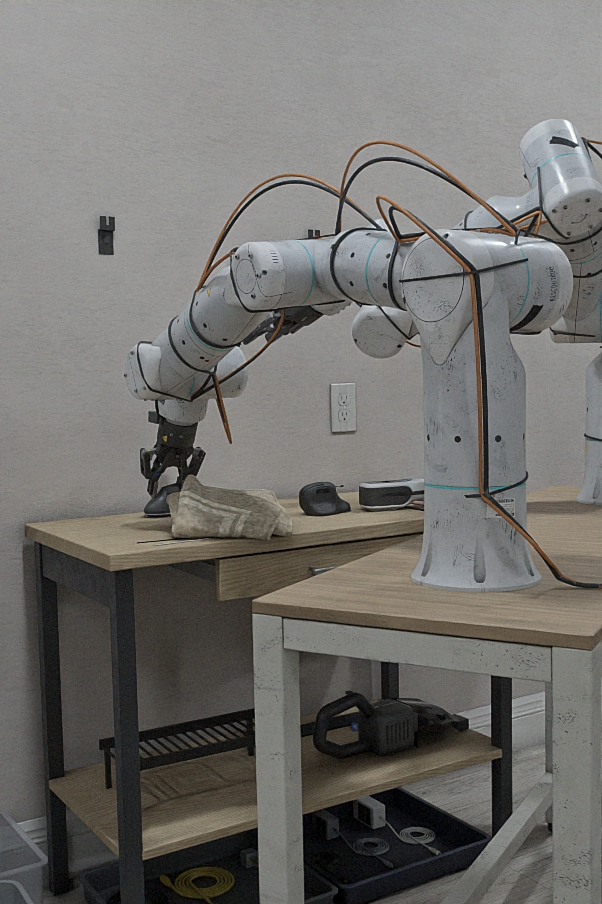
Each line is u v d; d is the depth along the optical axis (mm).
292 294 1534
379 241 1418
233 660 2335
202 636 2289
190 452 2079
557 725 1030
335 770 2070
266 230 2315
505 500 1223
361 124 2434
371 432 2501
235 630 2333
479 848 2164
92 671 2157
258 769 1209
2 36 1983
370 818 2337
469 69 2597
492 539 1220
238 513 1816
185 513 1798
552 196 1593
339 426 2444
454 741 2216
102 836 1811
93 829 1849
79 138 2075
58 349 2078
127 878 1726
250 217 2292
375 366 2496
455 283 1183
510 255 1217
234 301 1566
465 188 1263
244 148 2274
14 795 2084
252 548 1801
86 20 2069
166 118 2172
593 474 1969
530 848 2234
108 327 2131
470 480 1217
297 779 1218
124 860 1727
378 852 2215
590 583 1212
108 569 1668
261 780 1208
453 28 2562
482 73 2620
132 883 1732
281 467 2372
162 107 2166
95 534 1878
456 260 1169
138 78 2134
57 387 2081
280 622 1178
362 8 2416
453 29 2562
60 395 2086
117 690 1706
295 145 2342
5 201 2005
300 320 1982
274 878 1211
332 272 1469
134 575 2194
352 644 1137
